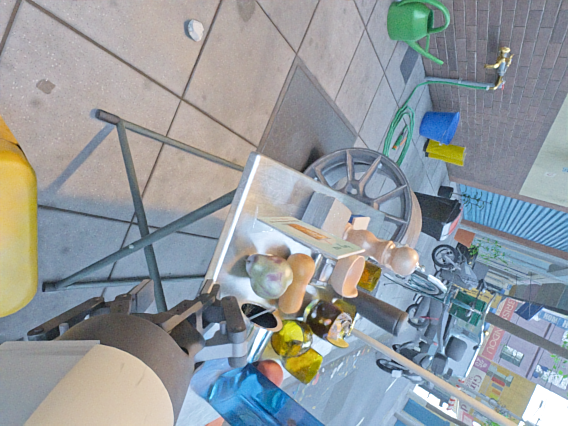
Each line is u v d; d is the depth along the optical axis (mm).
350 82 1669
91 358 132
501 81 2105
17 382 114
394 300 4898
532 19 1647
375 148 2241
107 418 112
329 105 1597
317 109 1518
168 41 862
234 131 1162
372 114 2010
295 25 1213
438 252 6776
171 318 203
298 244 661
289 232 476
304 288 637
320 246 450
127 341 149
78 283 882
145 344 154
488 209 6332
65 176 781
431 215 3193
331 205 609
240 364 204
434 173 3992
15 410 102
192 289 1276
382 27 1729
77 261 878
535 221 5765
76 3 682
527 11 1614
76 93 739
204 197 1157
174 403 151
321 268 752
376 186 2524
